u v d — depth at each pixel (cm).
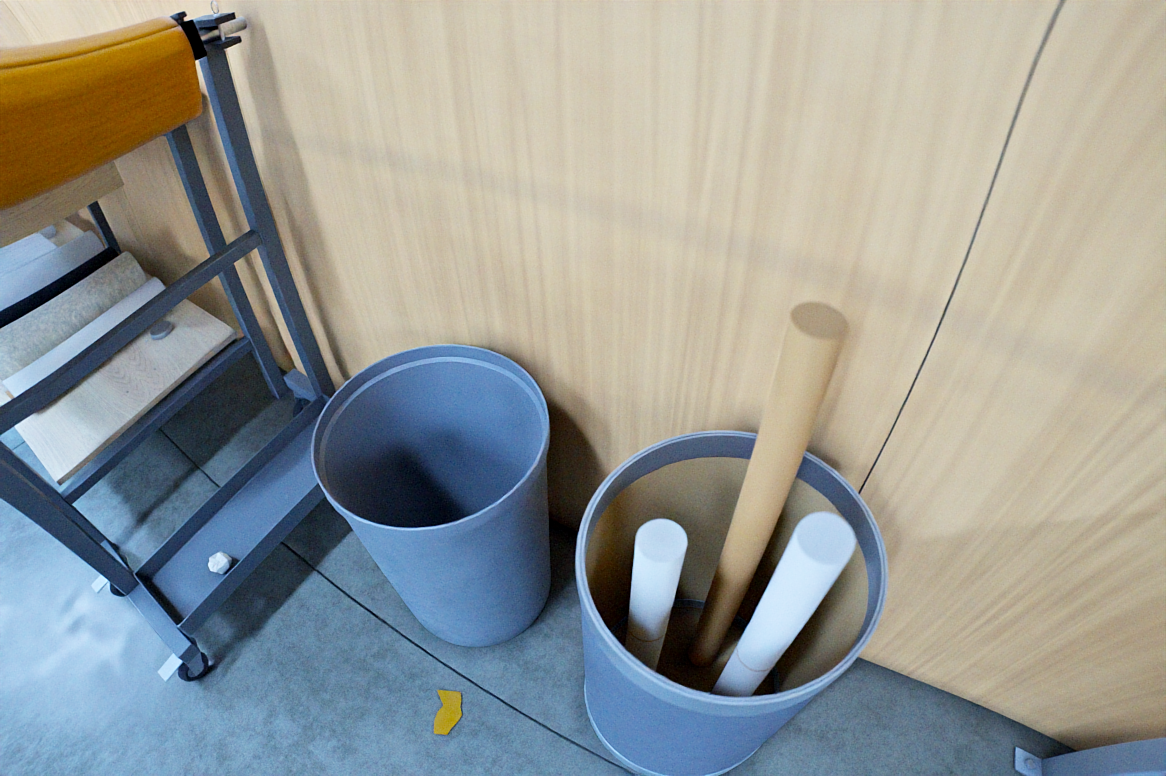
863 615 64.6
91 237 169.5
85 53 63.5
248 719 96.7
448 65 72.2
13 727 94.2
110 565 95.6
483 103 73.4
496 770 92.8
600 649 64.4
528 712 101.3
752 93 55.3
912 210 53.4
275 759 91.5
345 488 94.8
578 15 59.3
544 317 92.7
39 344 132.5
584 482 116.0
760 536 72.1
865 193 55.3
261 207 106.5
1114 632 67.7
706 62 55.8
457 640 108.6
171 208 152.7
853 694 99.5
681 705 56.7
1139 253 42.7
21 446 148.2
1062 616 71.1
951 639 87.3
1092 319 48.1
